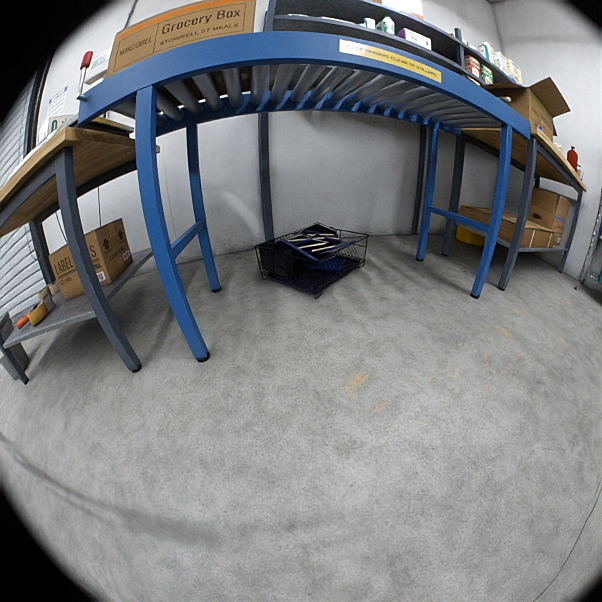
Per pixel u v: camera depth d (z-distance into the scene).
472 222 0.815
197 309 0.794
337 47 0.254
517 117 0.451
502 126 0.488
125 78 0.120
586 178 0.853
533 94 0.421
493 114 0.433
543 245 0.984
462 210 1.186
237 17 0.158
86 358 0.483
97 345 0.553
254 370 0.559
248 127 0.969
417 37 0.527
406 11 0.393
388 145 1.305
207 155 0.972
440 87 0.359
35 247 0.483
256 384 0.520
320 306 0.823
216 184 1.095
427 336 0.683
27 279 0.504
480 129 0.742
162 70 0.160
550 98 0.388
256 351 0.619
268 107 0.582
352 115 1.114
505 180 0.599
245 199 1.218
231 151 1.018
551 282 1.129
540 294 0.959
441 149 1.424
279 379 0.539
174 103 0.366
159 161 0.854
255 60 0.234
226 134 0.944
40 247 0.392
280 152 1.130
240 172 1.113
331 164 1.277
